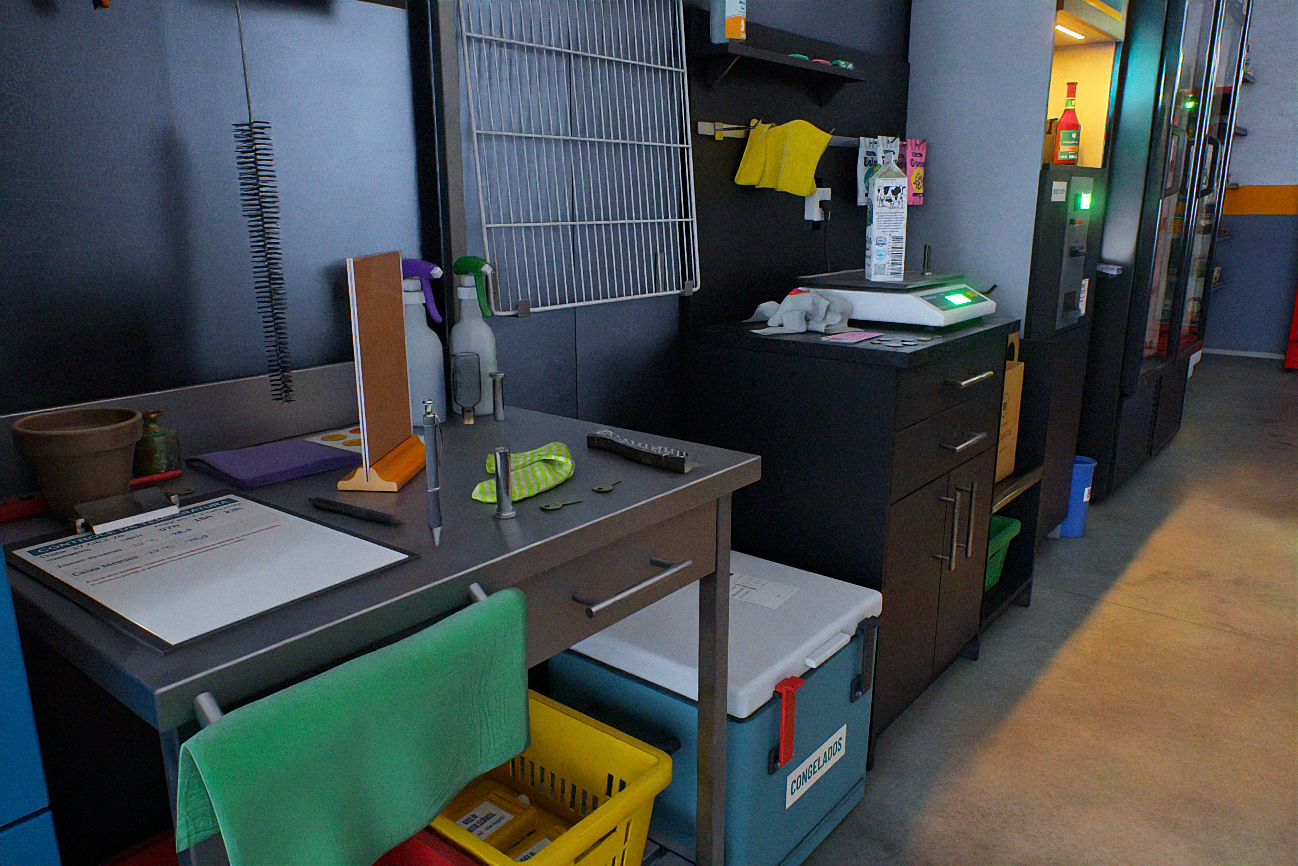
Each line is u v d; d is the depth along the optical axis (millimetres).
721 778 1266
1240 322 6657
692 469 1099
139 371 1105
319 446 1180
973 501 1952
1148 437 3837
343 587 766
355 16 1250
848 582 1788
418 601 765
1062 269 2577
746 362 1840
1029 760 1882
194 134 1112
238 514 933
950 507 1968
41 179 996
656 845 1343
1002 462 2385
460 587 799
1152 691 2144
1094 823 1692
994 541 2342
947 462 1913
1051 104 2849
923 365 1736
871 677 1624
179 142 1100
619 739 1311
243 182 1083
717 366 1887
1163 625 2475
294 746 634
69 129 1009
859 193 2330
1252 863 1589
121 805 1169
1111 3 2562
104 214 1049
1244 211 6515
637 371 1836
